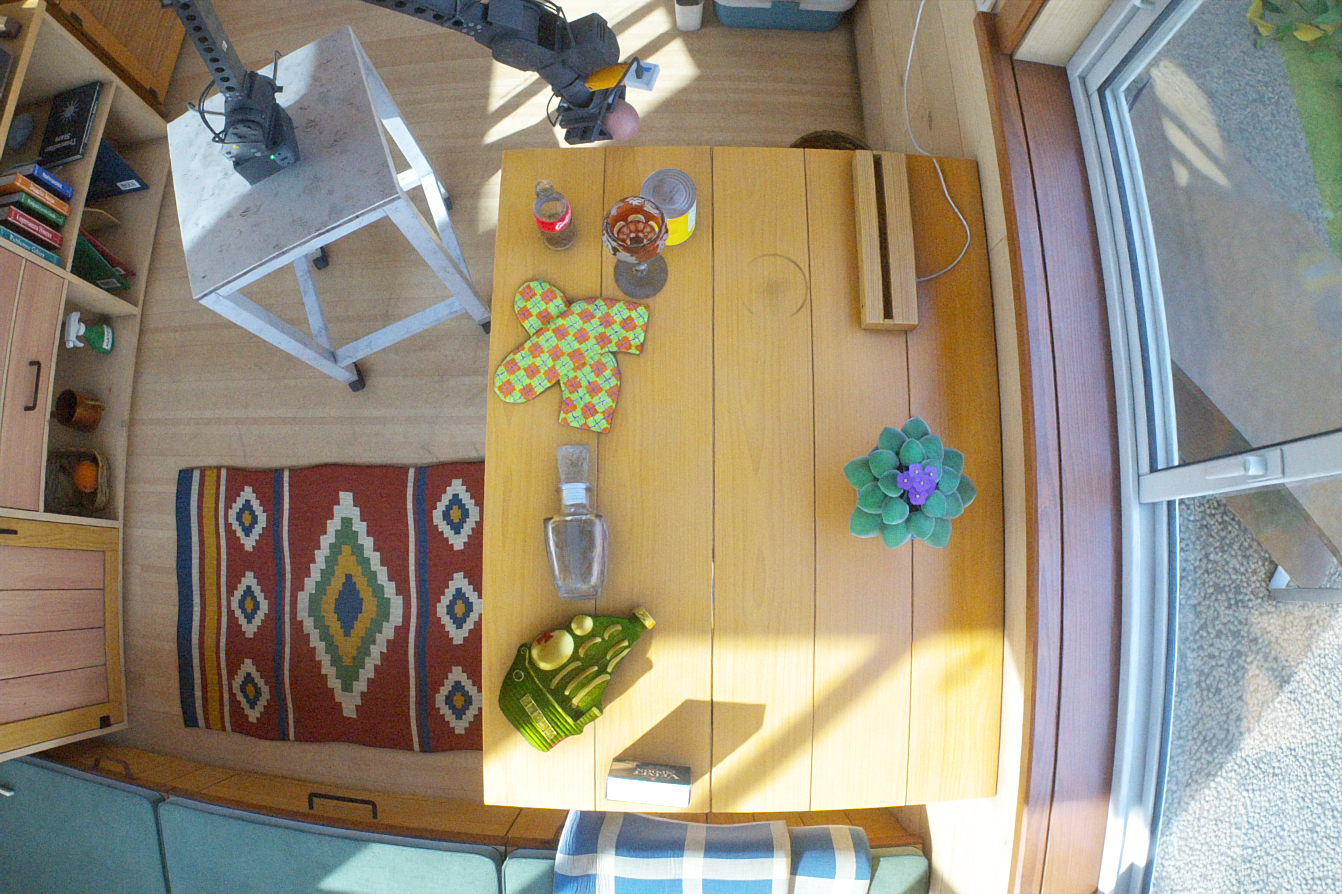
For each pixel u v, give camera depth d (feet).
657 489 3.883
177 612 6.291
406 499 6.357
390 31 6.904
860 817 5.520
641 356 3.960
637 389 3.942
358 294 6.585
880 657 3.769
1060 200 3.345
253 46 6.946
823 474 3.877
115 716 5.769
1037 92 3.414
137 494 6.421
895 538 3.458
